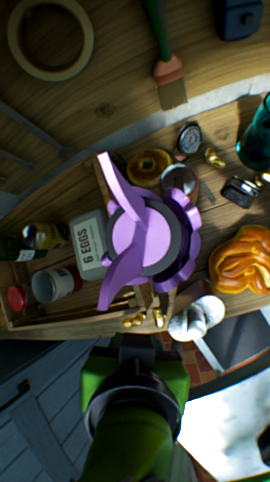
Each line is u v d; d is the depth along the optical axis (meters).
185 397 0.107
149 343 0.133
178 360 0.140
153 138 0.368
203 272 0.327
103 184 0.262
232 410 0.293
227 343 0.832
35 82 0.182
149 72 0.219
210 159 0.300
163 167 0.327
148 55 0.189
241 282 0.258
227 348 0.829
